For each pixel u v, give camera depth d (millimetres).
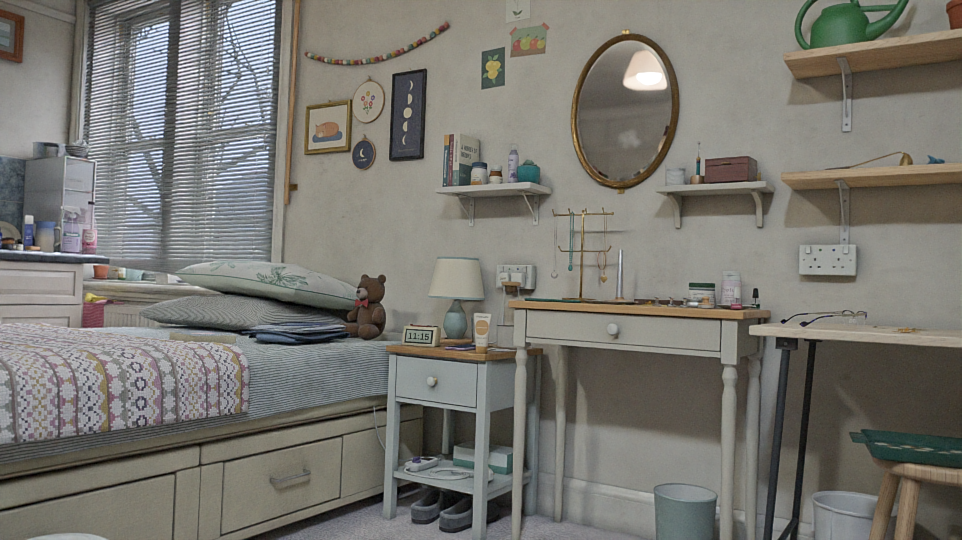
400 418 2603
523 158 2623
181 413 1776
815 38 1980
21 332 2291
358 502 2562
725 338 1857
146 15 4015
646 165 2357
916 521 1916
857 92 2038
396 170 2947
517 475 2178
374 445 2485
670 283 2306
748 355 2098
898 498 1941
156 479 1795
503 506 2575
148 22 3998
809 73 2063
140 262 3929
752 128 2190
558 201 2537
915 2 1970
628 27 2423
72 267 3766
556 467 2423
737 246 2198
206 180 3660
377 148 3008
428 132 2866
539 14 2613
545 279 2552
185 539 1865
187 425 1819
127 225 4016
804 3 2021
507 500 2576
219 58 3651
